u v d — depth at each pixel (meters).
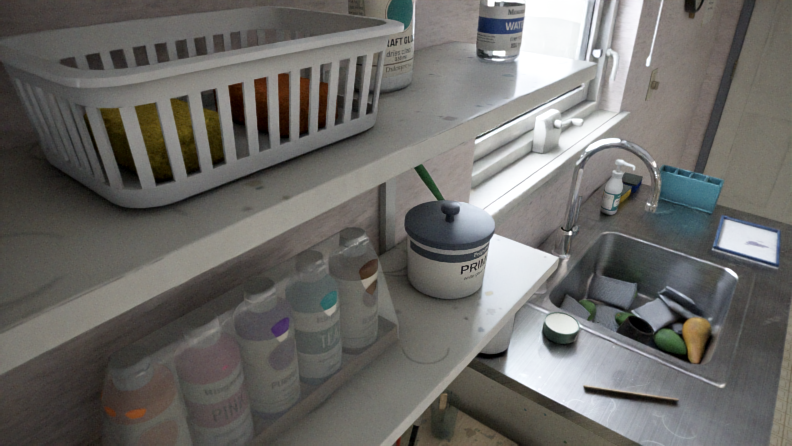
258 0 0.504
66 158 0.299
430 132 0.402
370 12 0.458
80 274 0.226
